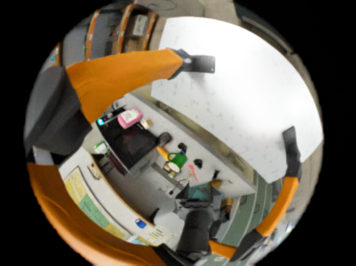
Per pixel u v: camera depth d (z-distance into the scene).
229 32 0.082
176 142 0.501
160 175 0.871
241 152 0.311
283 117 0.123
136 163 0.460
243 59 0.128
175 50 0.139
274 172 0.211
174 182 0.849
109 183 0.523
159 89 0.389
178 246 0.065
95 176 0.519
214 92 0.259
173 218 0.619
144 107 0.494
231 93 0.224
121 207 0.550
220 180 0.434
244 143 0.283
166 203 0.706
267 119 0.177
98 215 0.382
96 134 0.635
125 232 0.384
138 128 0.567
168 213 0.644
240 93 0.204
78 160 0.603
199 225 0.104
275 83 0.096
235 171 0.365
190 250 0.051
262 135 0.214
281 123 0.137
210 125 0.346
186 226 0.111
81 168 0.578
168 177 0.866
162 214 0.625
